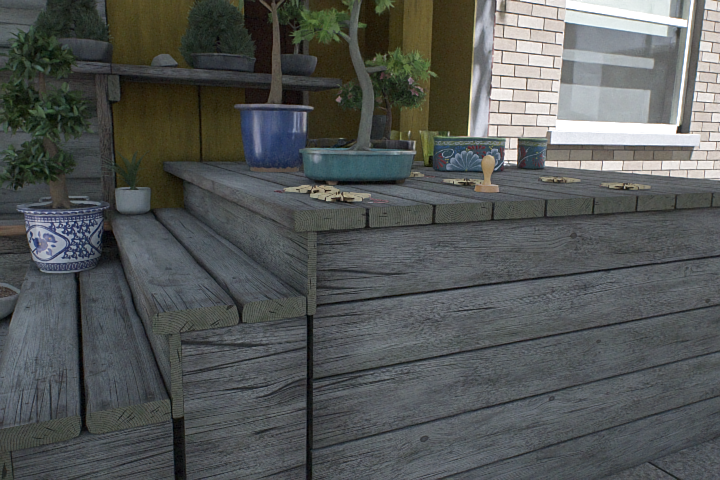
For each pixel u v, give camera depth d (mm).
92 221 1751
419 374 1193
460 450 1282
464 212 1148
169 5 2316
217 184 1509
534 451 1398
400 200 1167
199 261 1307
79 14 2042
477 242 1201
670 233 1482
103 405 914
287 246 1107
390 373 1159
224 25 2211
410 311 1155
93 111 2260
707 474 1568
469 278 1208
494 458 1334
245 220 1373
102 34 2061
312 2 4045
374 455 1177
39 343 1170
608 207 1332
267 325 1000
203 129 2447
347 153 1439
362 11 4224
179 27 2347
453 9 3274
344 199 1093
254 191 1283
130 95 2308
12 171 1726
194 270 1189
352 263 1076
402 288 1136
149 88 2335
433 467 1255
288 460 1065
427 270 1156
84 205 1822
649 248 1455
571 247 1328
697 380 1650
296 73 2370
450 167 2109
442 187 1476
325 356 1084
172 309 928
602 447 1508
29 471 866
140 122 2342
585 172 2259
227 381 985
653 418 1587
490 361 1277
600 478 1528
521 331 1304
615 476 1550
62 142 2247
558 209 1262
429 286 1165
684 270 1536
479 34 3147
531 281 1292
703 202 1489
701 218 1530
